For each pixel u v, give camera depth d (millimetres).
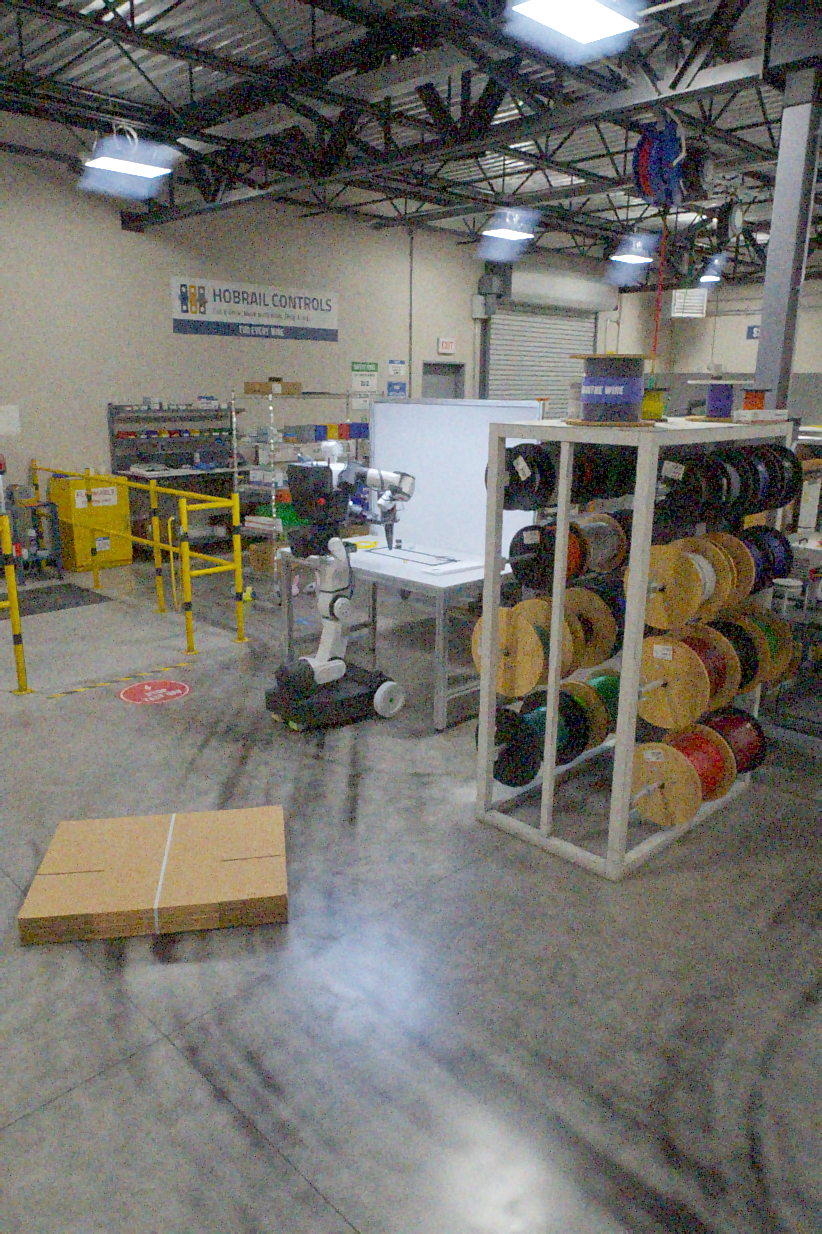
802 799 3949
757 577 3459
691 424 3323
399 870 3339
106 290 8596
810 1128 2197
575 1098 2281
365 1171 2064
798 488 3532
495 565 3429
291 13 5815
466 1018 2564
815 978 2754
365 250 10794
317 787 4015
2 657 5842
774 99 7338
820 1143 2154
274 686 4844
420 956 2839
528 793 3913
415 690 5297
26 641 6204
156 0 5602
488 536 3414
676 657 3225
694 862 3417
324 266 10401
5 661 5760
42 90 7145
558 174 10055
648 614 3184
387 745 4489
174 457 9398
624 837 3240
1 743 4464
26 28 6016
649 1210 1974
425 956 2839
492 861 3408
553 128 5170
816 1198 2008
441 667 4557
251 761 4283
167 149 7464
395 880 3271
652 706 3335
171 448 9421
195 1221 1937
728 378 8137
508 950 2874
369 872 3323
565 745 3932
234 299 9620
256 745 4472
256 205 9599
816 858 3456
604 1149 2130
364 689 4811
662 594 3129
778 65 4107
